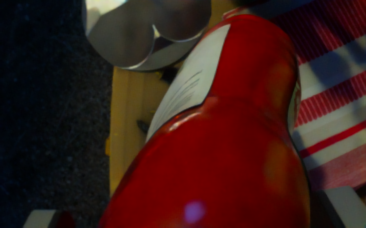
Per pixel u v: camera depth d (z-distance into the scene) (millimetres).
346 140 446
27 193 1214
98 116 1264
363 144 448
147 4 254
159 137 96
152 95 424
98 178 1260
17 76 1214
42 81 1231
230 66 137
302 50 435
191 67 146
